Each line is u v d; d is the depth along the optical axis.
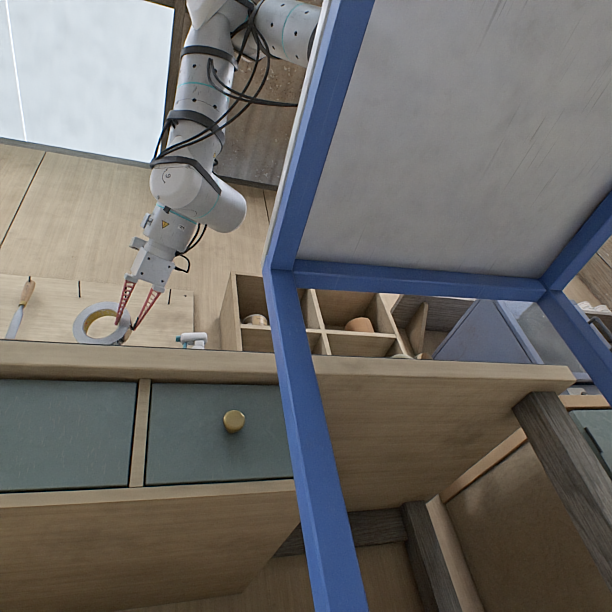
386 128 0.389
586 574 0.950
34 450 0.510
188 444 0.575
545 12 0.341
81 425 0.548
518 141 0.424
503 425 1.006
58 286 1.511
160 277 0.967
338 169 0.409
